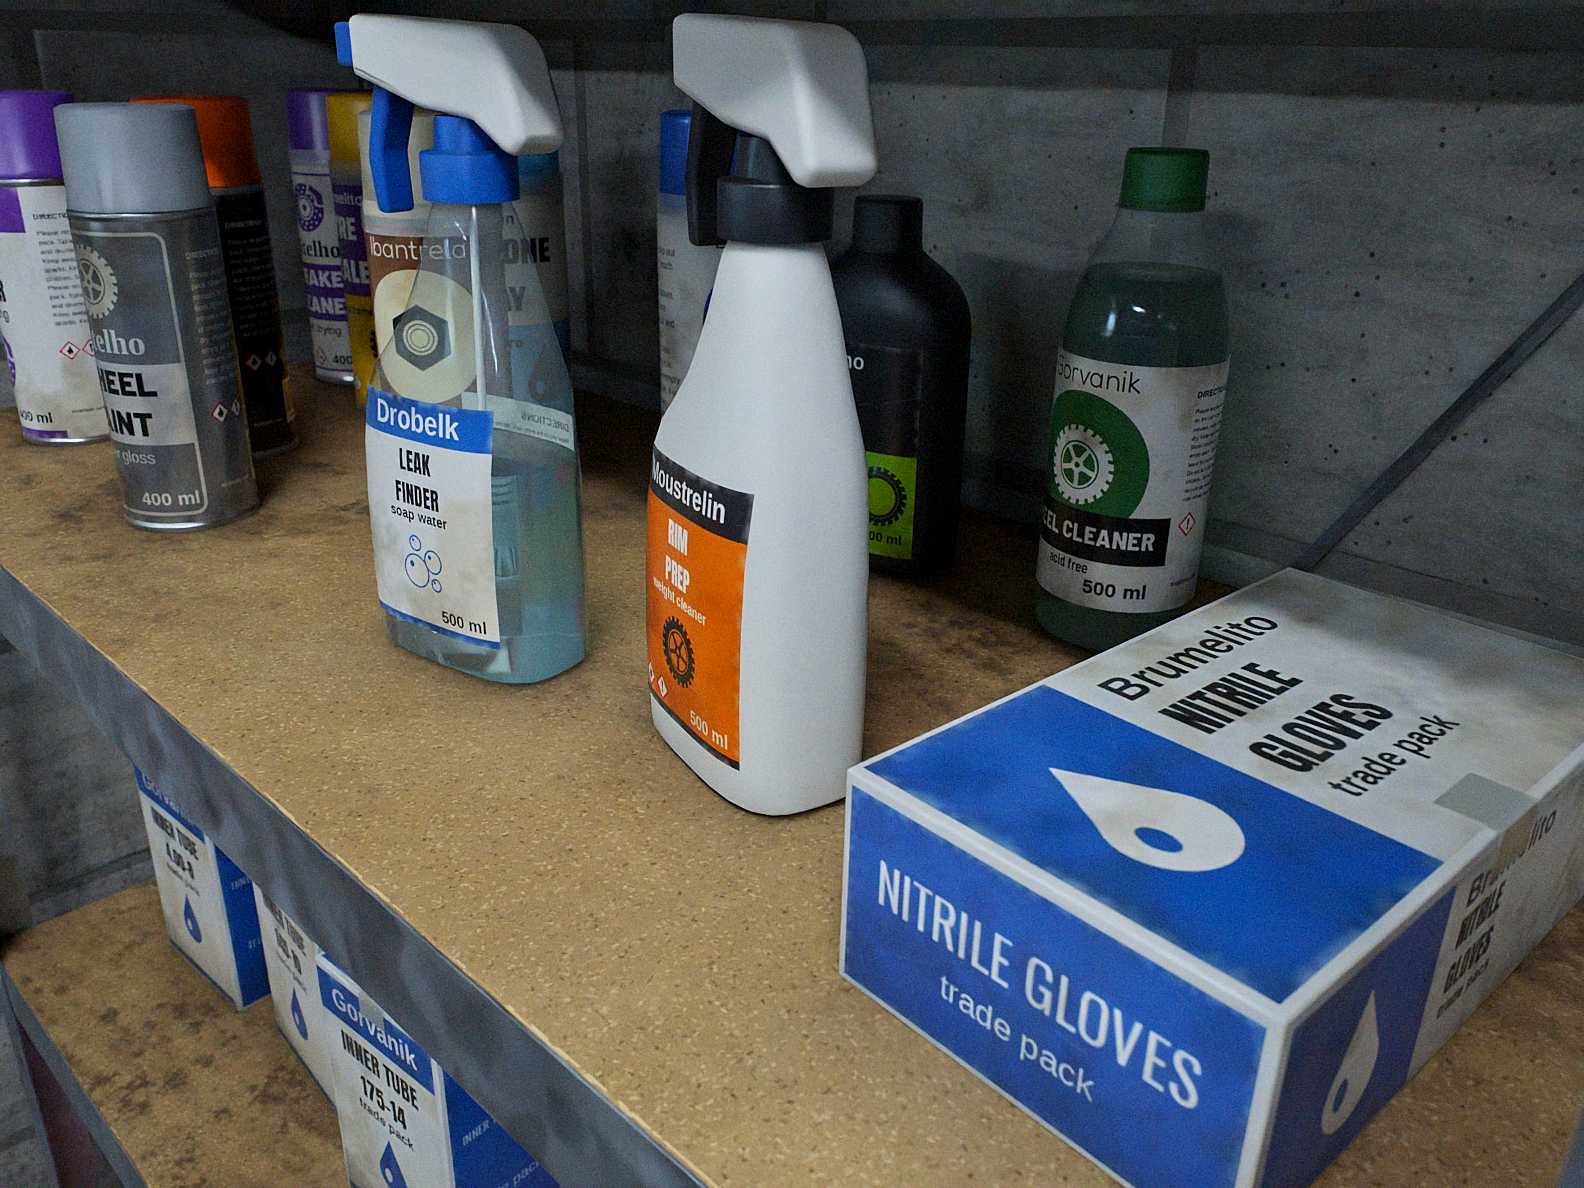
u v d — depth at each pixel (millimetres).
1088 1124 286
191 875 885
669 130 642
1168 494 504
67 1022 887
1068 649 541
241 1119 809
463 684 502
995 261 668
